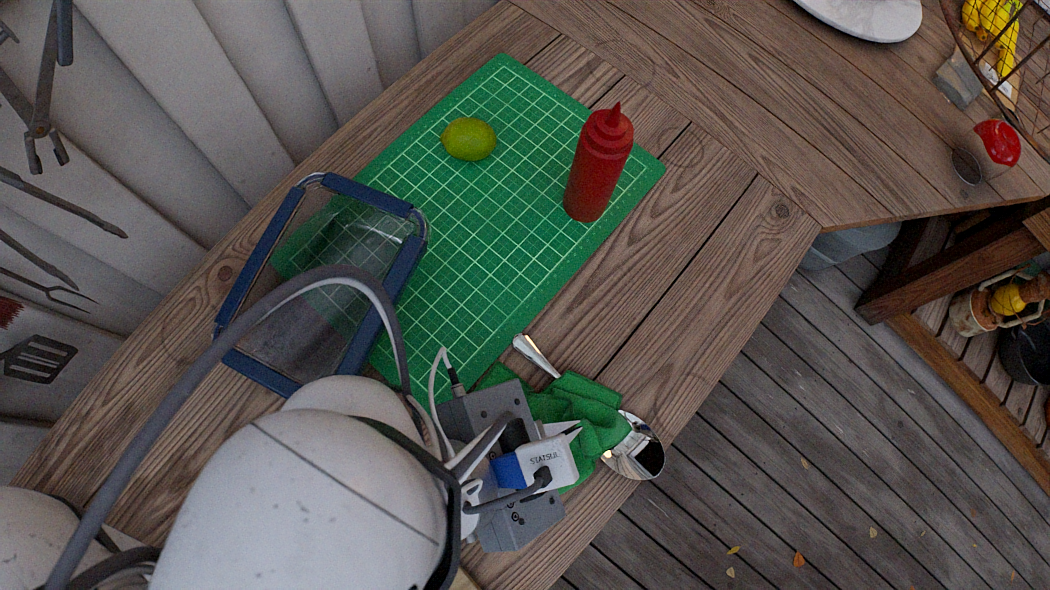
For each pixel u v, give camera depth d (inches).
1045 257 51.81
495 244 25.29
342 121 38.07
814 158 27.04
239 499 4.80
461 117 27.31
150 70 22.27
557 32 29.25
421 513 5.67
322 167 26.67
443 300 24.52
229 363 20.57
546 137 26.97
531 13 29.69
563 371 23.76
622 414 23.00
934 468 55.47
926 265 49.06
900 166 27.08
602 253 25.32
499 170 26.40
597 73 28.38
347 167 26.65
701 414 57.97
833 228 26.35
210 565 4.41
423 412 12.44
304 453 5.21
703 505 55.12
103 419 22.95
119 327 33.61
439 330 24.14
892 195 26.50
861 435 56.93
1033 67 30.50
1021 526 52.61
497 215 25.71
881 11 29.27
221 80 26.44
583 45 28.97
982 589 50.61
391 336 12.13
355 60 34.23
